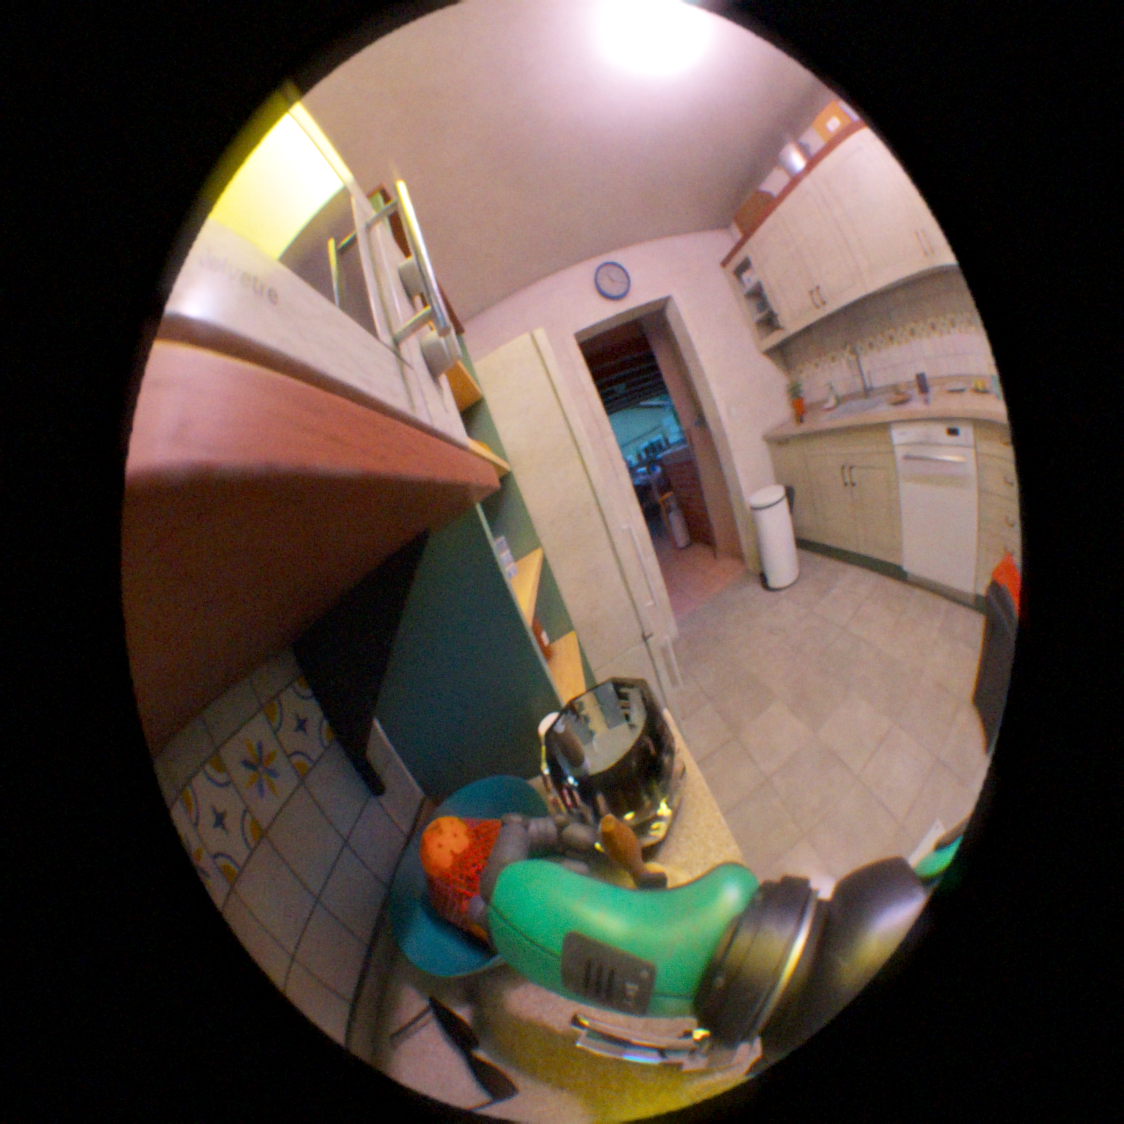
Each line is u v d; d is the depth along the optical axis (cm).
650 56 30.7
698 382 205.0
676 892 7.7
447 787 46.6
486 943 20.3
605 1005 5.4
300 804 20.7
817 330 142.8
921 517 74.5
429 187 69.0
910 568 88.5
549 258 155.8
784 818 72.2
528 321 178.9
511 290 170.0
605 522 114.0
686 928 6.0
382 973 14.6
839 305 96.9
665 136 77.7
